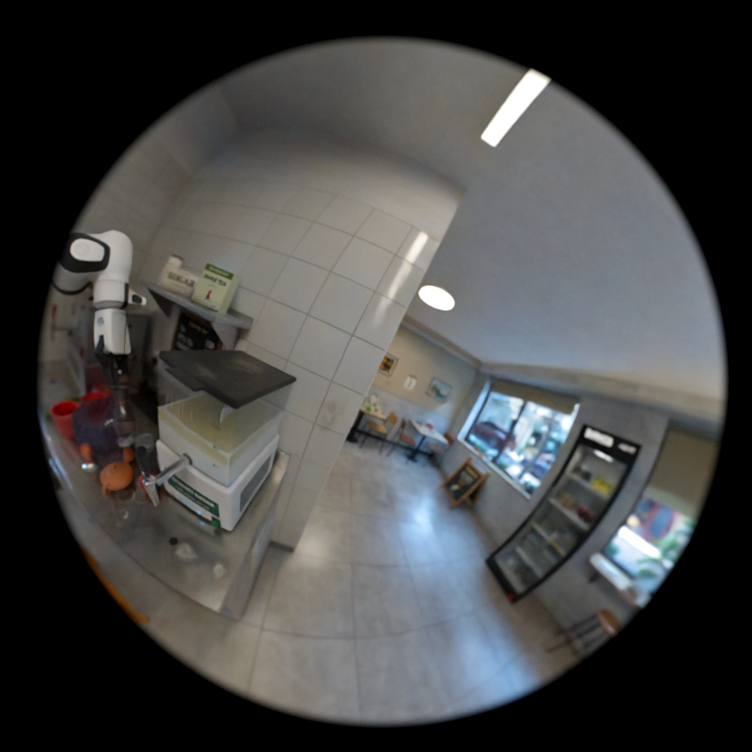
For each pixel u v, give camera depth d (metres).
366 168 0.452
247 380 0.312
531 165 0.225
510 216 0.550
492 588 0.748
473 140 0.248
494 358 2.919
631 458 0.401
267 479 0.531
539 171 0.228
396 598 0.651
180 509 0.206
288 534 0.726
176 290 0.319
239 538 0.264
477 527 1.711
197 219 0.344
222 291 0.382
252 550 0.316
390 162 0.456
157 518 0.133
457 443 3.326
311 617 0.378
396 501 1.853
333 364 0.611
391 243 0.558
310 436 0.643
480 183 0.457
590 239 0.320
